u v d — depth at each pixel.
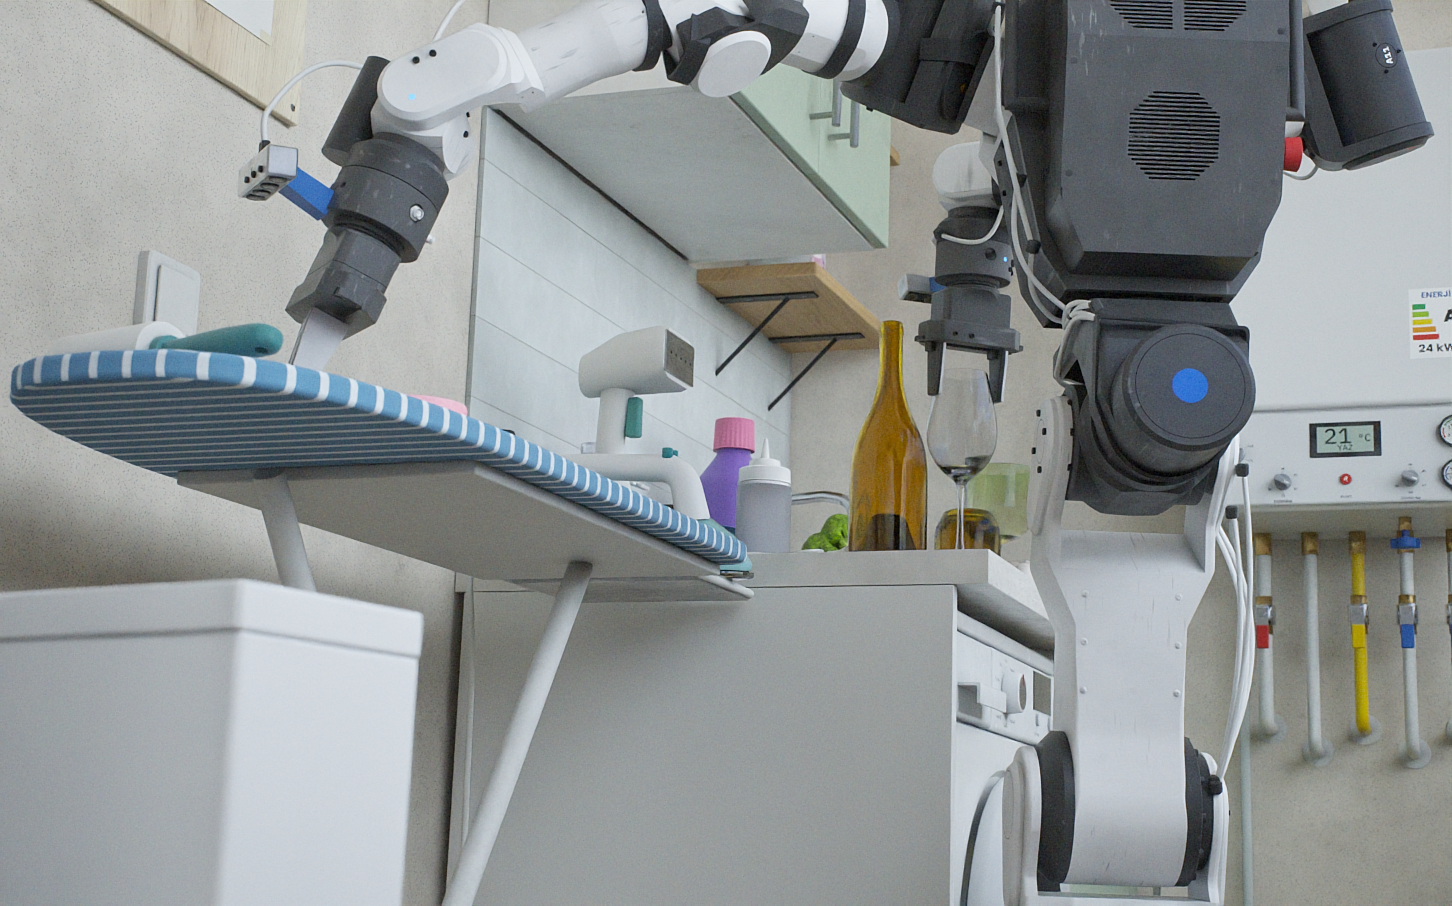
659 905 2.344
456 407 1.651
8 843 0.939
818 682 2.335
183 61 2.024
